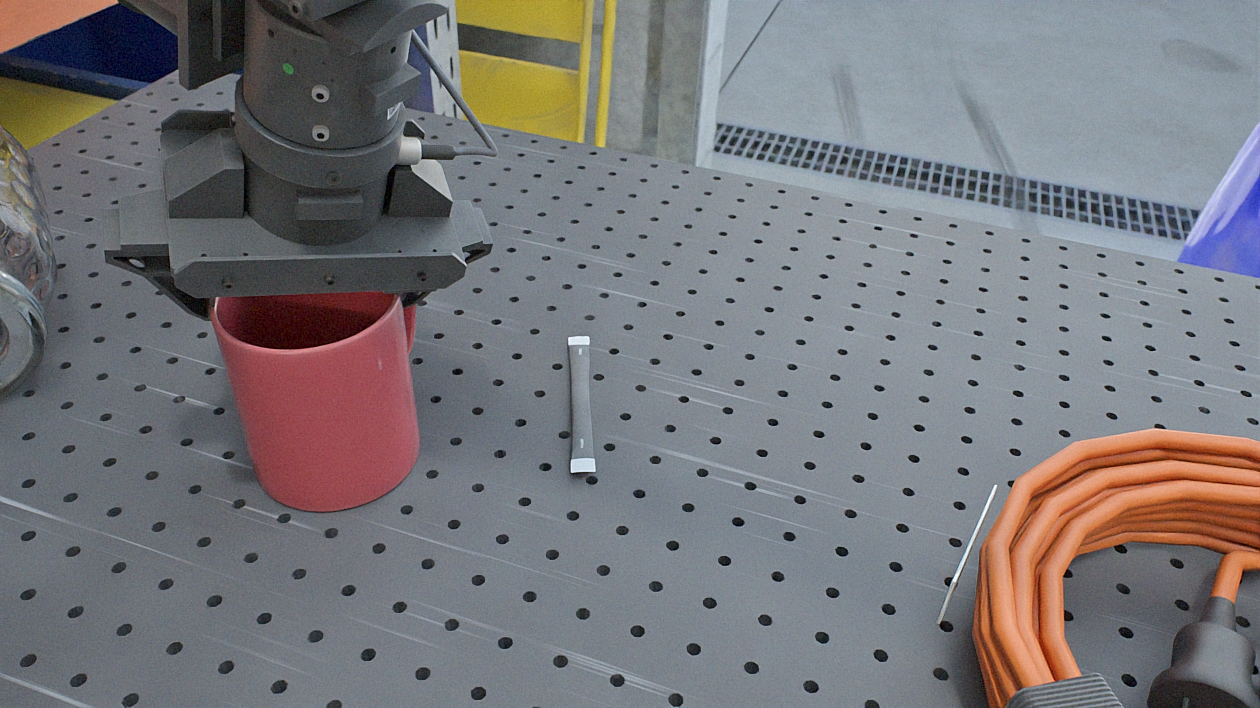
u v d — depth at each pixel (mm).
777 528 464
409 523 456
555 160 746
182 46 349
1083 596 440
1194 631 391
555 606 423
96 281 597
